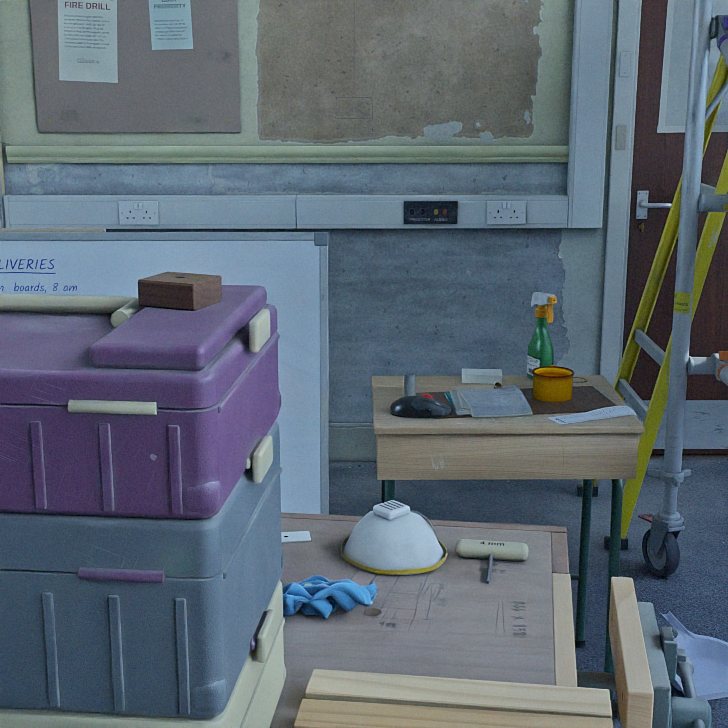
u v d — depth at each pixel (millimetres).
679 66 4407
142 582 833
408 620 1256
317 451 2741
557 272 4561
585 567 3150
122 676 851
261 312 921
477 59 4368
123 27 4323
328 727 1021
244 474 920
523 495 4344
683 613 3414
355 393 4673
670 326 4651
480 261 4549
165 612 837
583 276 4566
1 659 859
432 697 1067
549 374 2890
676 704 1244
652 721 1158
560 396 2812
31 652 856
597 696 1069
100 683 856
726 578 3645
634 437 2664
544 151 4426
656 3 4358
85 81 4369
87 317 976
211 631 839
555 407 2774
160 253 2718
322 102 4402
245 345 901
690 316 3433
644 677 1140
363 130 4427
